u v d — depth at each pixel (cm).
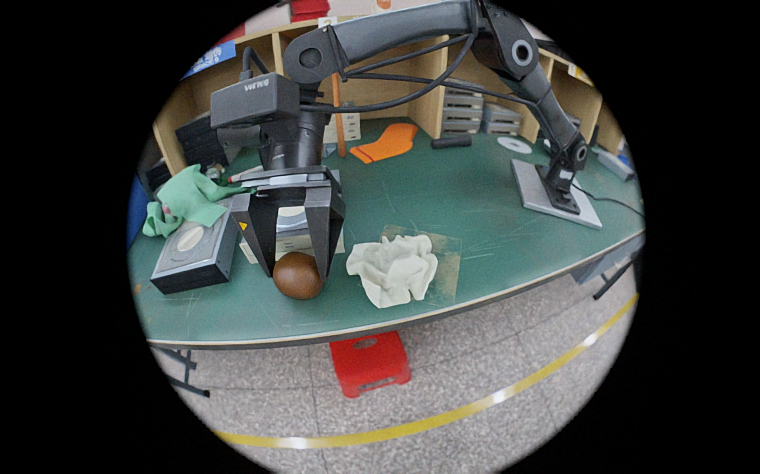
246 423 66.4
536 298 111.4
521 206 40.0
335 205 22.1
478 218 37.3
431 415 74.9
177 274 23.9
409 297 26.2
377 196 41.5
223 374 81.1
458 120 63.1
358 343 98.9
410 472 57.0
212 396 71.7
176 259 25.5
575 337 90.9
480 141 62.8
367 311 25.9
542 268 29.5
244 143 22.3
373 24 16.1
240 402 73.0
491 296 27.0
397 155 53.6
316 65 19.2
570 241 33.2
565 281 117.6
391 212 38.3
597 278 116.4
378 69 64.1
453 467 57.0
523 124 68.4
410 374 87.0
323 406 77.4
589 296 107.6
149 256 30.9
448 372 88.1
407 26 16.7
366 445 66.0
